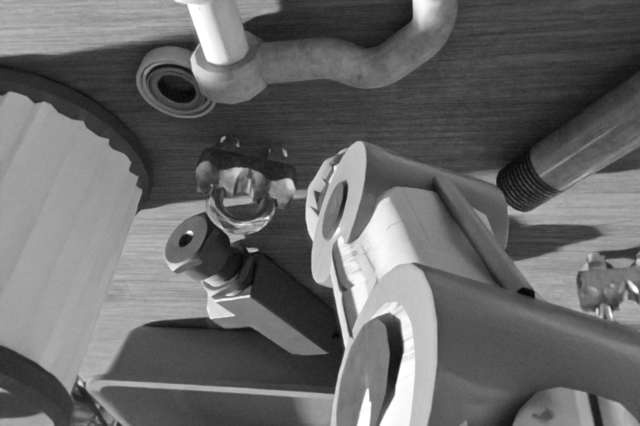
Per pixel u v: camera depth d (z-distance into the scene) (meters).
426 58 0.222
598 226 0.305
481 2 0.218
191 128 0.283
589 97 0.245
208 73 0.222
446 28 0.212
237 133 0.283
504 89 0.246
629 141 0.231
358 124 0.270
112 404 0.443
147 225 0.349
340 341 0.418
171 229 0.349
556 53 0.231
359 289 0.065
